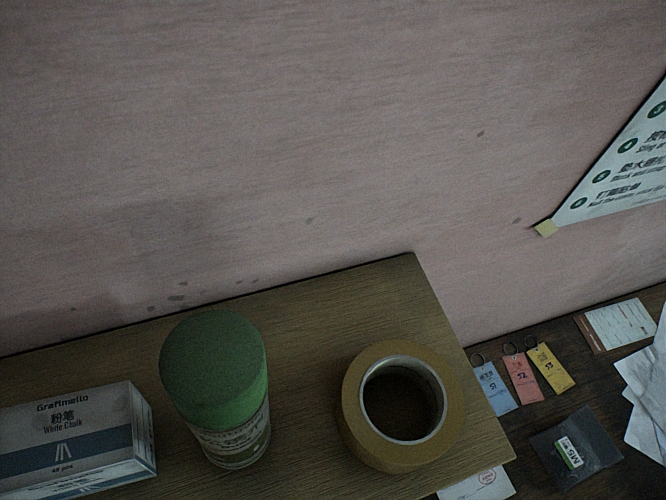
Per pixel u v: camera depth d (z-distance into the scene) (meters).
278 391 0.487
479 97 0.404
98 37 0.256
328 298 0.549
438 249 0.625
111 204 0.358
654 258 1.052
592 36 0.390
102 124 0.300
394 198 0.487
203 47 0.281
